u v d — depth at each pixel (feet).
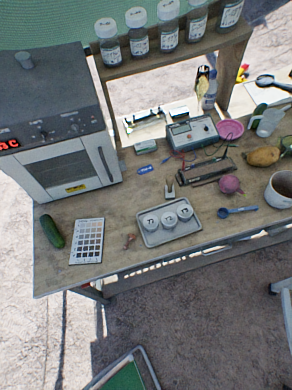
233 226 2.530
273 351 4.089
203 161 2.990
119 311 4.589
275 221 2.518
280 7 9.644
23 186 2.520
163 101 7.902
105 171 2.681
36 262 2.535
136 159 3.184
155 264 4.314
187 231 2.544
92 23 2.831
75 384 4.115
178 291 4.673
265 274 4.692
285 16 9.343
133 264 2.415
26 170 2.342
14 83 2.166
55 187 2.683
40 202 2.837
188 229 2.555
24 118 1.904
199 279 4.755
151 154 3.206
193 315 4.428
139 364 4.130
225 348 4.134
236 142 3.164
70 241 2.625
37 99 2.025
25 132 1.977
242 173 2.886
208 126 3.118
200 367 4.037
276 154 2.743
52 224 2.610
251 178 2.835
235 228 2.516
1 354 4.482
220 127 3.303
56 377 4.195
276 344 4.130
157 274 4.216
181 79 8.448
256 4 10.070
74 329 4.509
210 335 4.242
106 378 3.390
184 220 2.575
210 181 2.827
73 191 2.831
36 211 2.886
